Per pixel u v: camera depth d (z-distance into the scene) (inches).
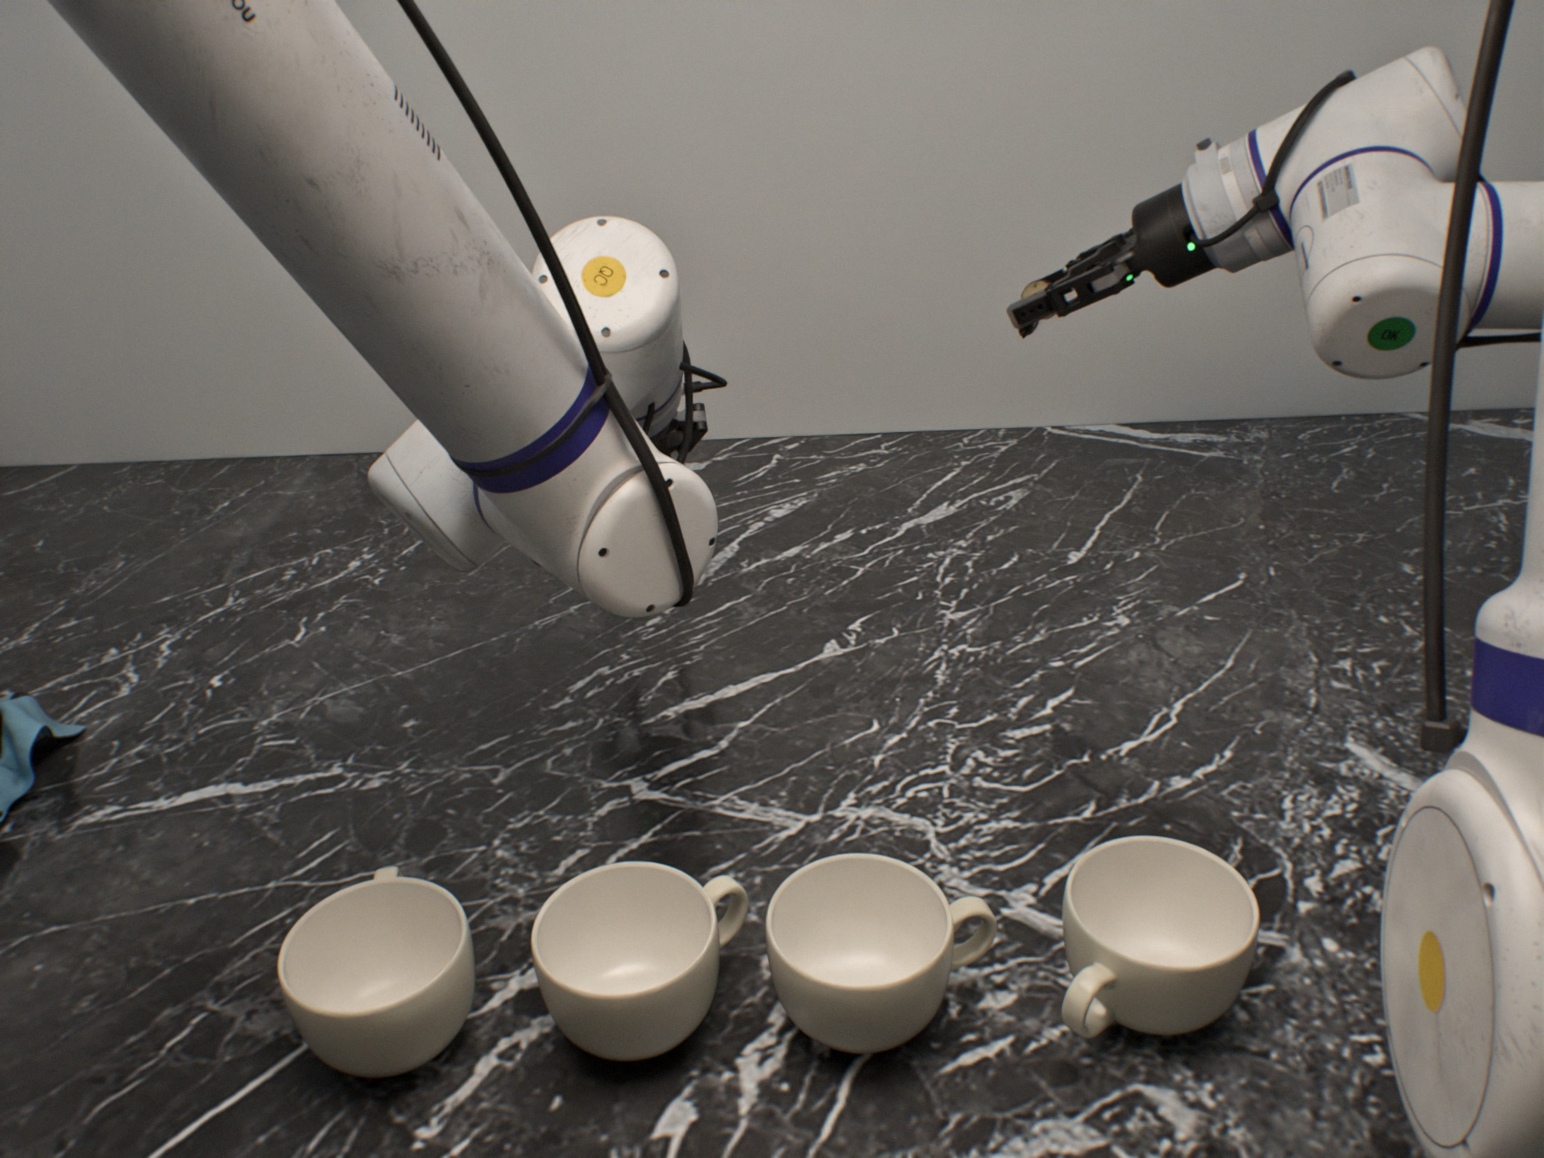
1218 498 53.51
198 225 56.36
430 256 25.49
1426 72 37.40
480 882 36.70
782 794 39.23
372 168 24.17
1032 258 56.29
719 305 57.64
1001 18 51.54
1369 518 51.47
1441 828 20.08
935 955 29.42
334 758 41.86
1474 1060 18.43
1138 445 58.05
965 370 58.90
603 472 30.02
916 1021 29.76
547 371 28.18
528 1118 30.04
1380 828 36.66
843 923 33.12
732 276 56.97
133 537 55.56
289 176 23.59
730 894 35.79
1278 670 43.24
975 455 58.05
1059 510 53.34
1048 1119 29.31
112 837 39.15
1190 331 57.76
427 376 27.08
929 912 31.84
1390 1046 22.09
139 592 51.55
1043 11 51.38
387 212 24.64
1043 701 42.47
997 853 36.61
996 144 53.95
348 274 25.15
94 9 21.30
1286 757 39.47
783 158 54.42
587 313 34.55
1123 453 57.45
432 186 25.26
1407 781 38.27
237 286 57.68
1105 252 43.65
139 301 58.13
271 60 22.40
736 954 33.94
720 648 46.06
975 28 51.74
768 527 53.40
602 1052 30.04
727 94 53.19
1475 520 50.91
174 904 36.59
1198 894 32.36
